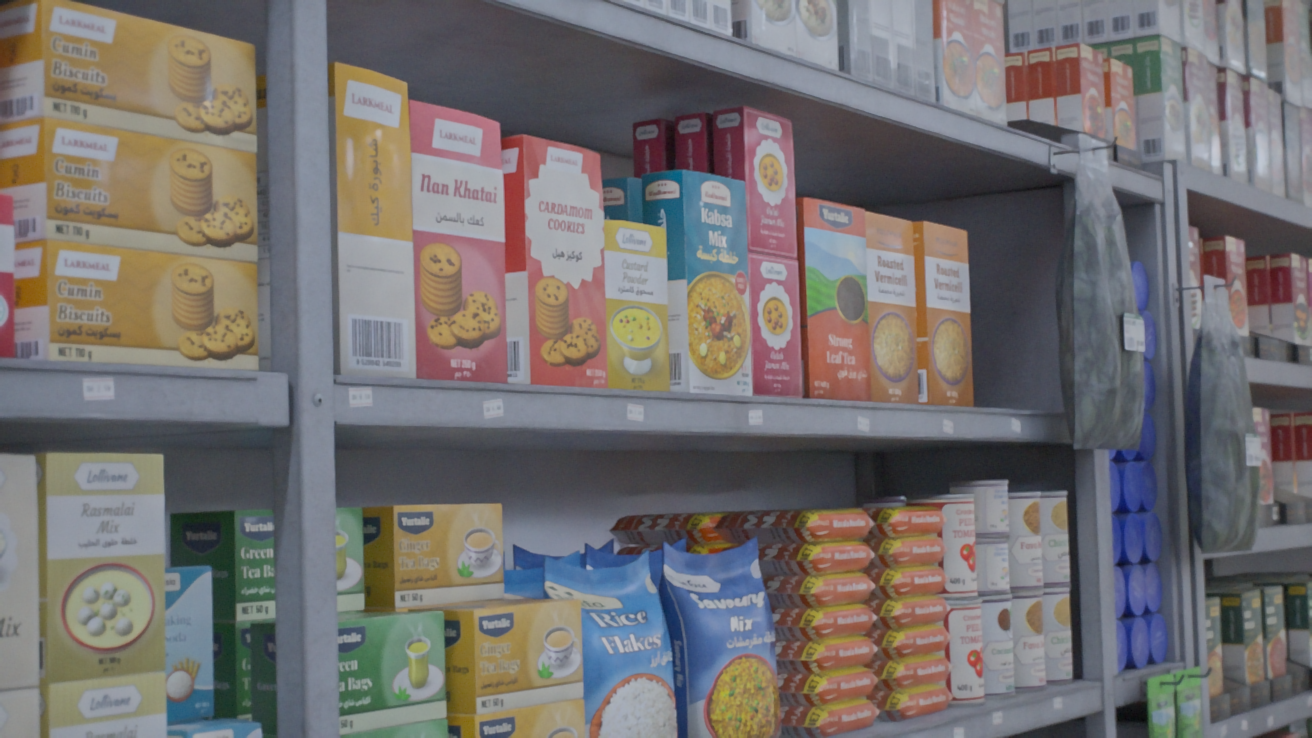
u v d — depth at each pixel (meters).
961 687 2.145
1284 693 3.000
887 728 1.972
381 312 1.398
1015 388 2.509
